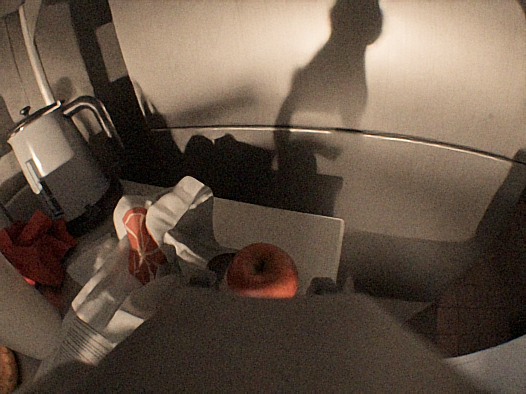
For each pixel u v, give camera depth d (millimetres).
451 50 146
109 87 500
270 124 335
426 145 240
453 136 209
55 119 233
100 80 466
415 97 210
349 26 193
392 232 364
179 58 313
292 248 227
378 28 179
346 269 500
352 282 529
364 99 247
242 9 226
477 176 216
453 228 289
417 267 390
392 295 497
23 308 116
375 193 330
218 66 300
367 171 313
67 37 327
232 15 237
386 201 330
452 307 694
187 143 441
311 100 281
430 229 317
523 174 156
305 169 363
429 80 187
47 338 132
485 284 680
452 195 258
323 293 108
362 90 240
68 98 394
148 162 700
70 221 283
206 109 364
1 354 86
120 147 332
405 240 361
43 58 292
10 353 101
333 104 271
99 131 506
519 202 948
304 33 222
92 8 350
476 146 194
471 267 805
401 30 167
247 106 329
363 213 368
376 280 481
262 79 289
